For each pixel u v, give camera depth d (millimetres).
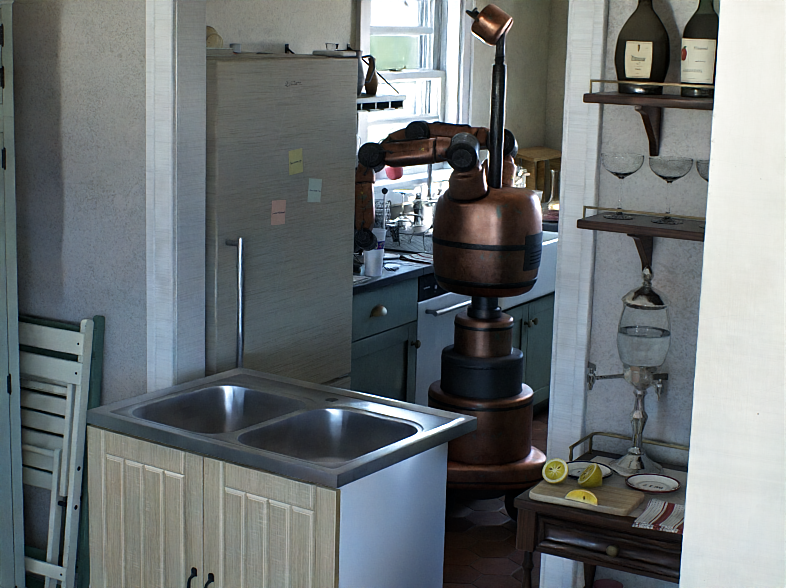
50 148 4093
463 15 6764
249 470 3286
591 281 3276
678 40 3096
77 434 4036
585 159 3234
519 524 2994
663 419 3249
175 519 3450
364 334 5107
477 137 5260
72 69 4004
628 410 3290
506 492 5244
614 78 3185
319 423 3697
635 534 2871
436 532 3527
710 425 1327
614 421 3313
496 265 5002
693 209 3137
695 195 3130
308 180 4460
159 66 3824
